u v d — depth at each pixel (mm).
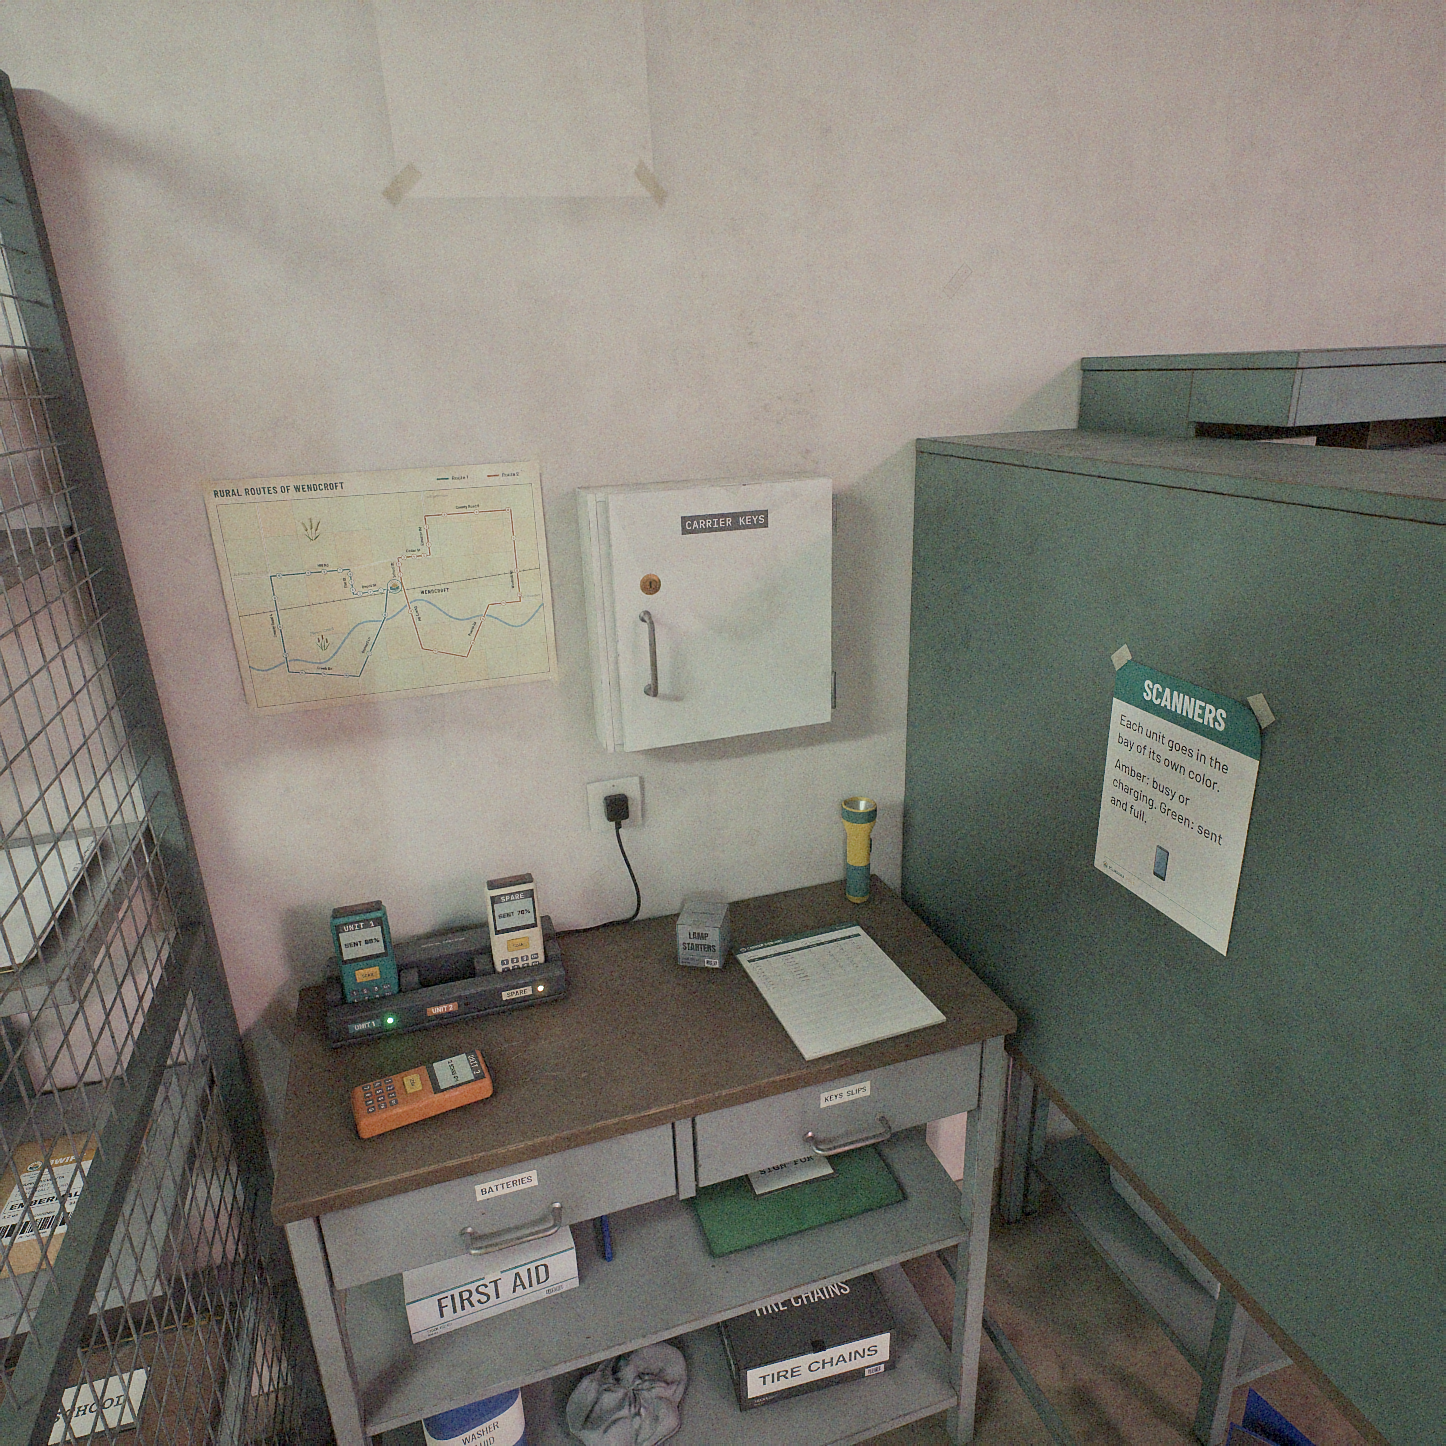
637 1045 1342
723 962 1514
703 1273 1469
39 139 1092
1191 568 1026
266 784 1391
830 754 1671
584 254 1304
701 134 1303
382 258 1232
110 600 1204
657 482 1420
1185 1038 1131
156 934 1409
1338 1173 952
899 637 1641
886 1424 1612
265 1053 1519
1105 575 1154
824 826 1714
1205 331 1641
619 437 1394
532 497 1379
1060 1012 1365
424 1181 1151
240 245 1181
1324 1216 975
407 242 1235
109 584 1198
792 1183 1586
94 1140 1297
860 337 1458
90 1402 1354
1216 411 1338
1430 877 821
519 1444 1542
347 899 1482
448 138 1214
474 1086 1237
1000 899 1475
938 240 1449
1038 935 1391
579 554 1428
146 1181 1246
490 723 1466
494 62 1204
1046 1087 1428
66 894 935
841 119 1353
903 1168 1647
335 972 1402
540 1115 1222
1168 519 1047
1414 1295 890
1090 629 1193
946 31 1360
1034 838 1367
